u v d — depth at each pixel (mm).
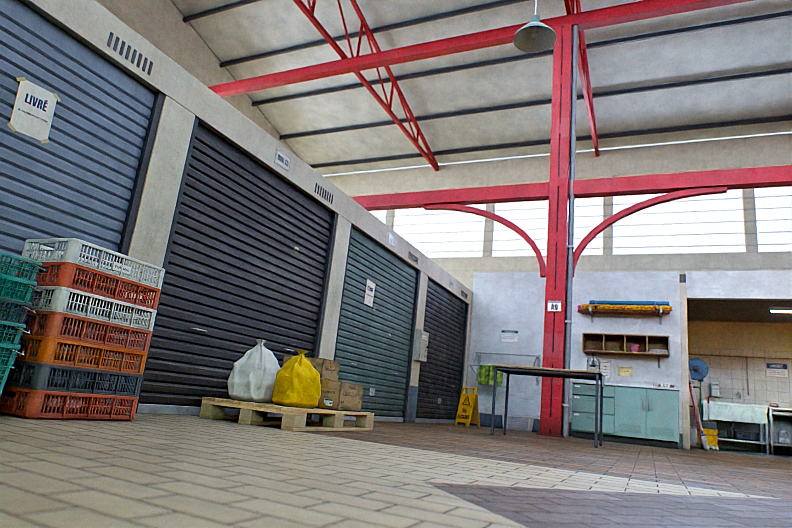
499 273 10033
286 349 4974
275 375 4011
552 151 8995
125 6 12031
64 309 2512
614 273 9179
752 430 10540
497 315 9837
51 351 2454
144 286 2938
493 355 9672
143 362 2932
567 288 8350
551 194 8804
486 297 10014
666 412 7776
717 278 8501
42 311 2511
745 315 10542
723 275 8476
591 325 9111
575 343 9142
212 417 3778
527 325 9562
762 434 10405
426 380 8143
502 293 9907
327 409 4210
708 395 11015
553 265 8482
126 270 2835
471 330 9966
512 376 9434
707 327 11355
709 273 8568
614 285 9127
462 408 8154
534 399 9178
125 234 3439
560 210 8670
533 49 6776
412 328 7651
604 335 8818
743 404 10704
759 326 10963
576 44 9398
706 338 11309
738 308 10031
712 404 10400
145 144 3598
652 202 8194
